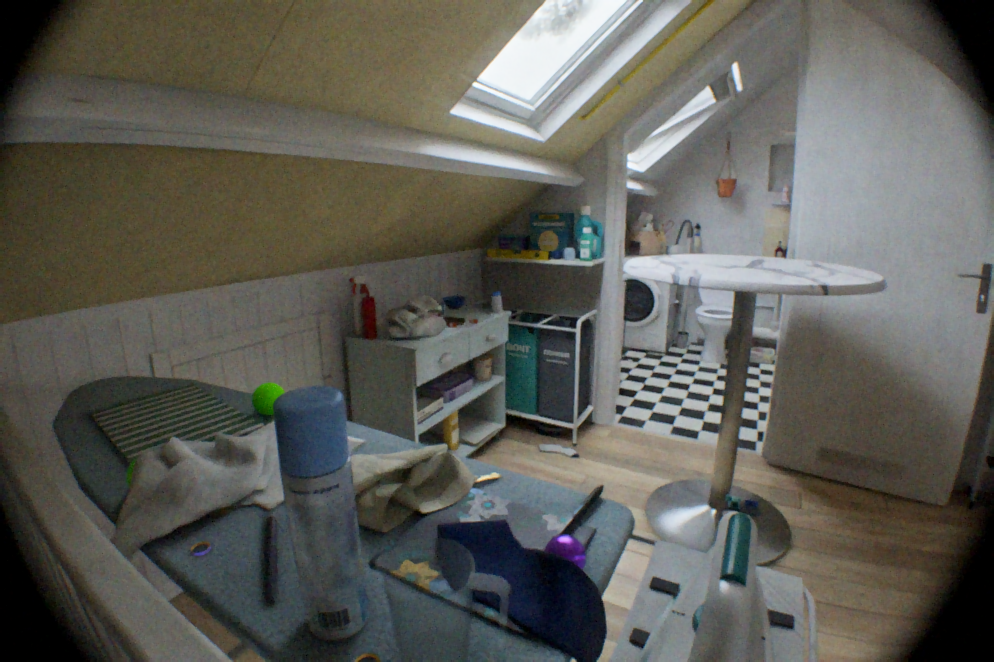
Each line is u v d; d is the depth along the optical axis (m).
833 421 2.066
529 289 2.874
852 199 1.878
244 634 0.386
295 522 0.358
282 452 0.348
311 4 0.847
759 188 3.955
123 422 0.777
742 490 2.043
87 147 0.797
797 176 2.058
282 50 0.902
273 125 0.961
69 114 0.623
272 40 0.868
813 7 1.814
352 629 0.388
